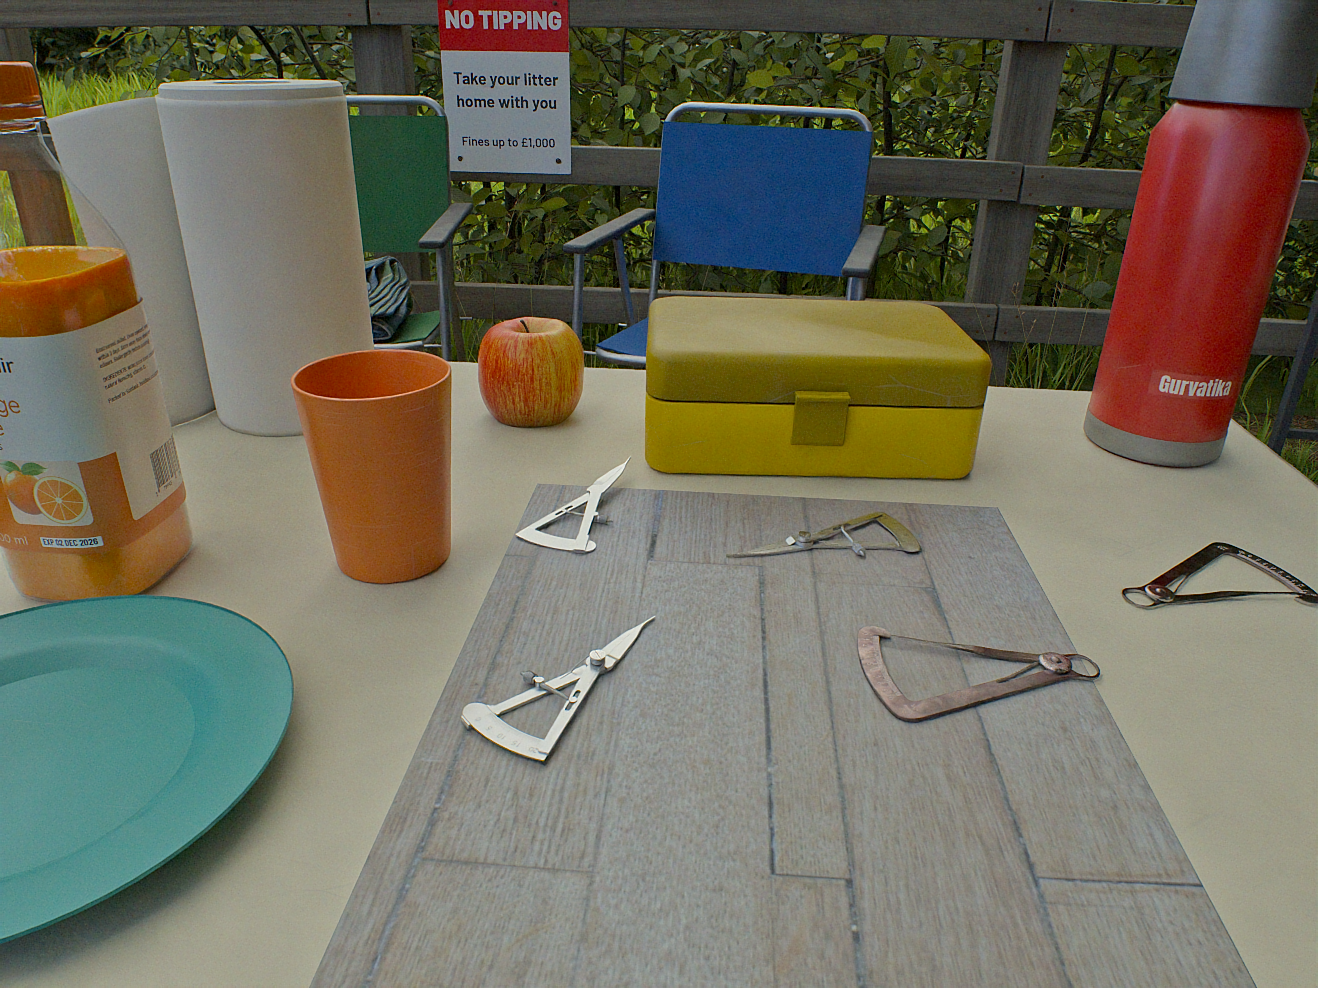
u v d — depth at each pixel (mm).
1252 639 422
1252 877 297
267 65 3031
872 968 265
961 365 538
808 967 265
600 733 355
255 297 568
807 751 349
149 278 592
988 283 2262
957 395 545
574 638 412
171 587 442
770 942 273
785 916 281
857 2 1978
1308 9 484
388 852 300
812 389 544
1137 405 592
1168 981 261
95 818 303
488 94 2115
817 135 1837
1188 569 476
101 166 569
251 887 286
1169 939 274
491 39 2062
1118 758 347
